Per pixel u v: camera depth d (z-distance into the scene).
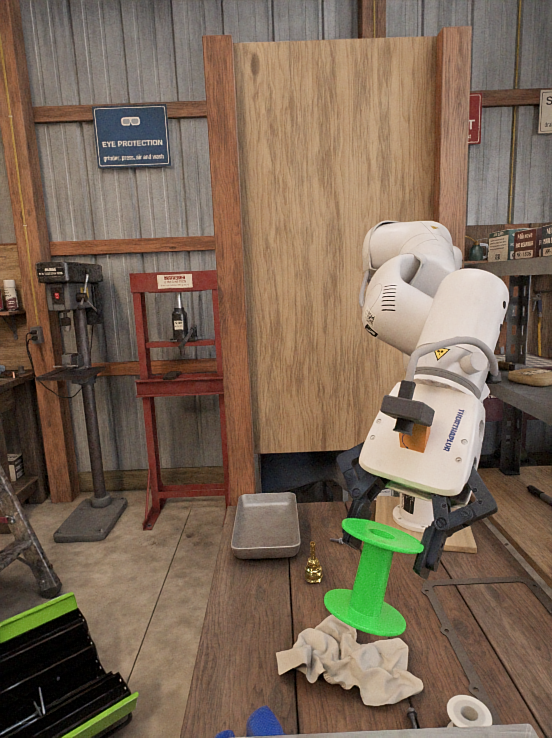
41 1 2.772
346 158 1.072
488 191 3.003
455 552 0.942
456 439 0.415
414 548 0.372
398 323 0.538
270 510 1.115
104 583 2.265
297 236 1.102
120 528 2.779
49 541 2.665
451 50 1.000
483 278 0.478
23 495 2.969
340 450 1.281
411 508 1.009
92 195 2.972
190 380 2.792
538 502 1.092
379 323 0.545
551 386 0.960
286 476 1.313
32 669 1.636
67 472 3.115
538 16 2.826
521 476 1.236
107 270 3.056
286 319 1.136
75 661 1.632
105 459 3.289
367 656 0.658
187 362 3.135
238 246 1.067
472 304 0.466
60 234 3.014
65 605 1.807
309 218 1.095
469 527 1.005
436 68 1.037
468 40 0.997
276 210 1.090
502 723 0.578
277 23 2.811
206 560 2.421
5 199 2.968
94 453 2.910
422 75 1.043
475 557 0.922
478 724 0.540
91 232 3.030
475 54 2.858
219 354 2.775
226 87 1.007
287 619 0.773
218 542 2.586
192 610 2.052
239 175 1.059
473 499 1.135
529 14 2.823
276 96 1.047
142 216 2.999
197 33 2.815
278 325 1.139
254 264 1.112
